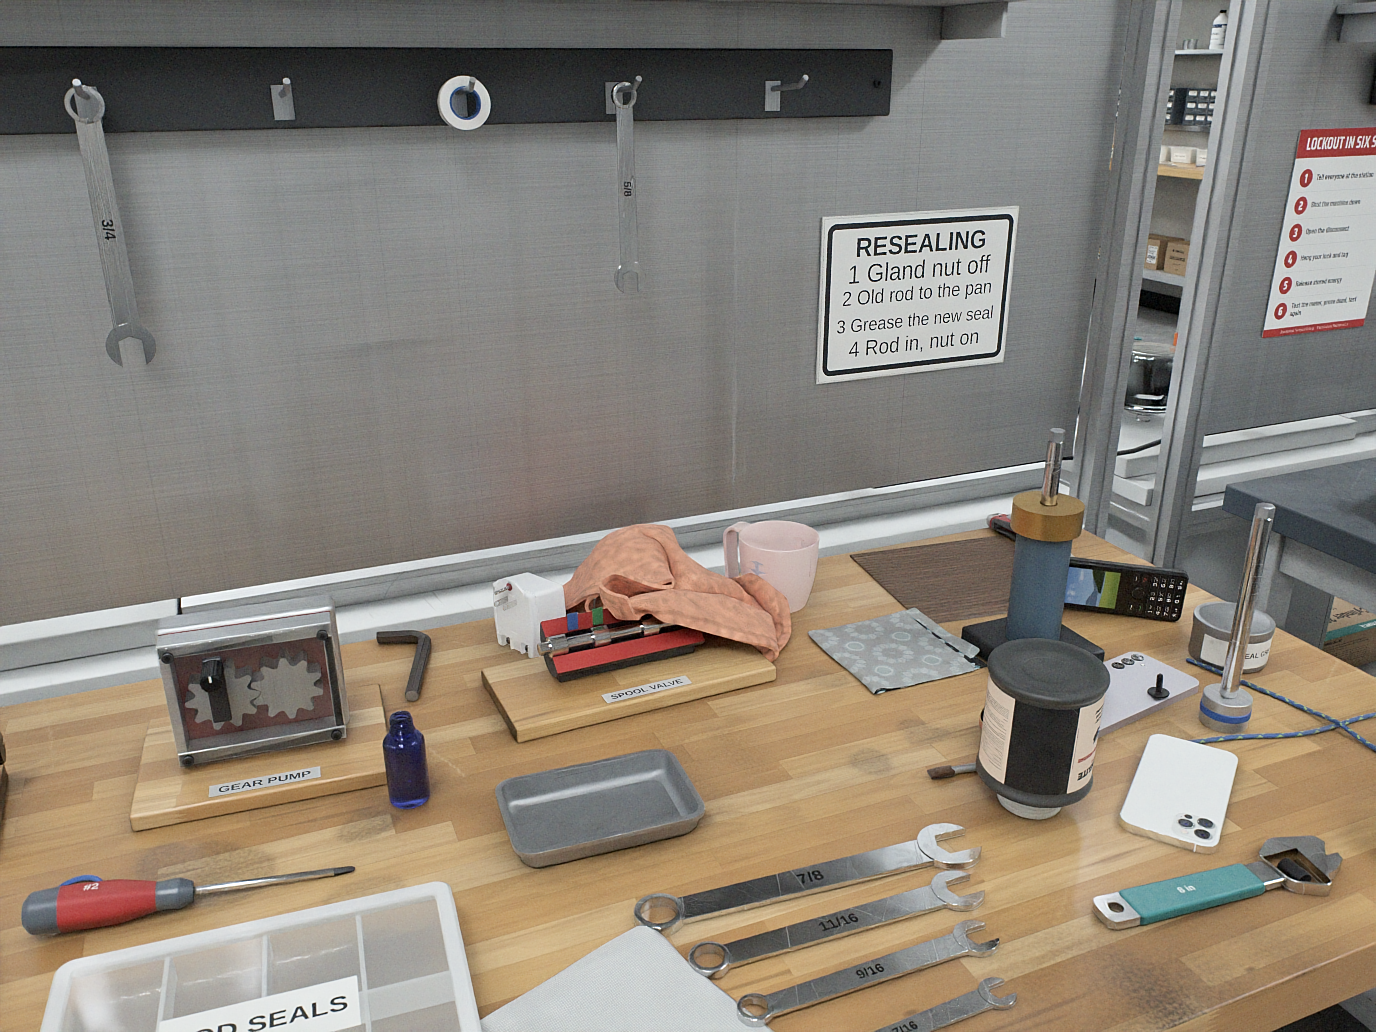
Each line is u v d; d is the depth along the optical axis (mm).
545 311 1220
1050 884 816
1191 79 6561
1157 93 1388
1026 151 1389
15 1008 712
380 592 1329
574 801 909
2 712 1041
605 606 1070
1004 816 891
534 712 1007
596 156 1184
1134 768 951
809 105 1230
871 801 910
